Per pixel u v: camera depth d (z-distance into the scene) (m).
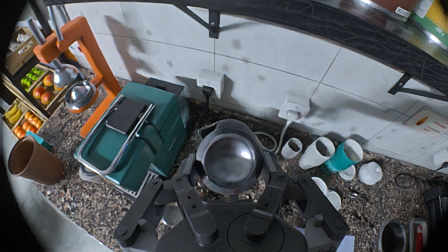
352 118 0.484
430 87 0.298
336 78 0.399
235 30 0.386
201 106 0.644
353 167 0.590
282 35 0.361
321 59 0.374
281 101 0.528
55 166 0.449
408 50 0.095
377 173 0.513
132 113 0.369
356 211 0.500
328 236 0.079
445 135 0.373
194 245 0.075
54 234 0.895
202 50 0.462
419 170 0.536
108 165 0.304
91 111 0.656
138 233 0.082
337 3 0.107
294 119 0.481
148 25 0.437
